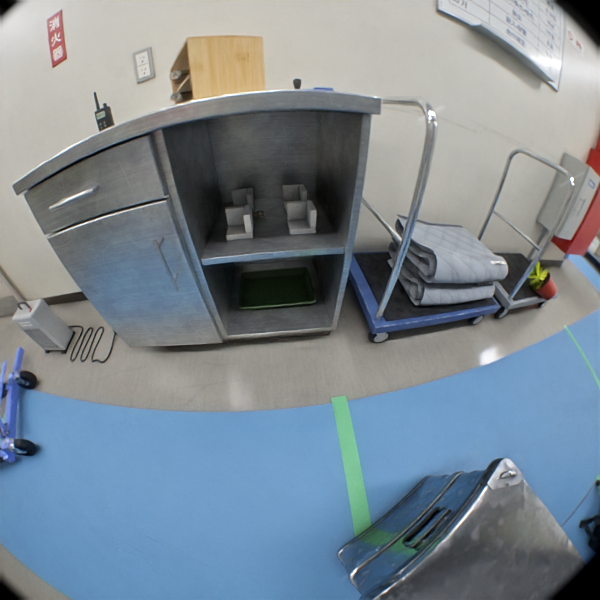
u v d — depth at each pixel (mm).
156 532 384
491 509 188
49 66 232
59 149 498
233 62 254
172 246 476
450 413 631
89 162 293
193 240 504
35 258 821
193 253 521
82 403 666
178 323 683
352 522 433
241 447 616
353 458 577
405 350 843
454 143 659
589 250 1384
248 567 339
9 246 703
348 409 695
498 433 528
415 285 805
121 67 369
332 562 346
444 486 351
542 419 495
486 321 907
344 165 472
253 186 790
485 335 849
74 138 494
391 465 544
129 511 415
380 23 340
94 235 414
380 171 780
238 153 689
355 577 220
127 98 462
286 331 796
